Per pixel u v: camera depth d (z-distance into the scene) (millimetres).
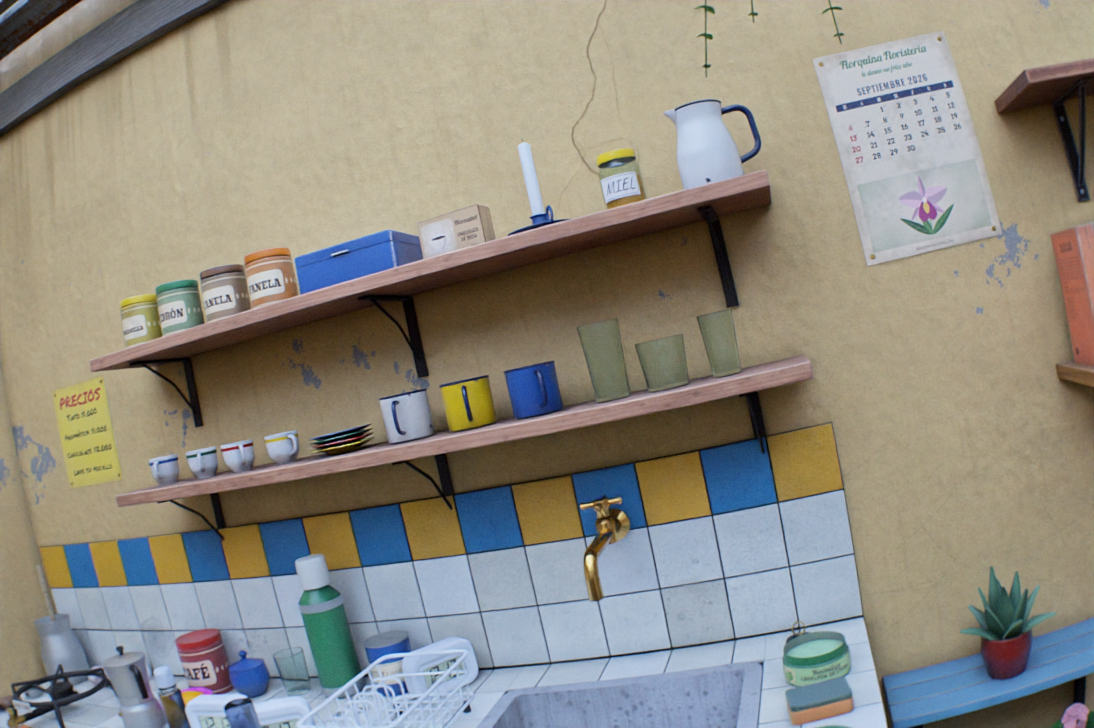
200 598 1681
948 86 1246
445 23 1498
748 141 1348
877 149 1286
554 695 1311
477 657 1495
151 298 1570
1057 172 1195
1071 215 1190
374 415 1551
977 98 1233
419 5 1512
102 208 1753
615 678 1317
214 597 1669
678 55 1377
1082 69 997
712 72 1362
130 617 1752
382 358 1544
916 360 1277
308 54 1583
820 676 1079
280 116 1603
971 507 1250
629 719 1271
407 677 1379
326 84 1571
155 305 1577
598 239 1327
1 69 1894
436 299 1511
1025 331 1221
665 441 1398
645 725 1263
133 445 1734
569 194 1437
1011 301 1227
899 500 1287
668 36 1381
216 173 1651
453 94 1495
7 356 1874
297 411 1600
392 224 1533
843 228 1307
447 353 1506
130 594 1749
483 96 1478
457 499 1498
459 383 1345
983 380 1244
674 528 1387
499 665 1483
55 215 1806
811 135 1318
